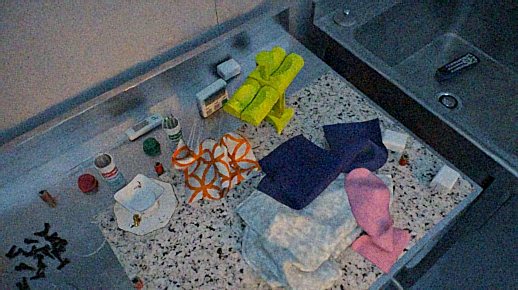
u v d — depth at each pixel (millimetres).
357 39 1112
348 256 708
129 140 852
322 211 729
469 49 1435
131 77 903
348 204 742
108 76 862
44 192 751
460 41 1458
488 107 1281
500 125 1240
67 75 797
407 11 1197
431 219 749
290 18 1130
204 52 899
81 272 693
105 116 837
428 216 753
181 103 912
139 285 661
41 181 795
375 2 1127
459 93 1314
